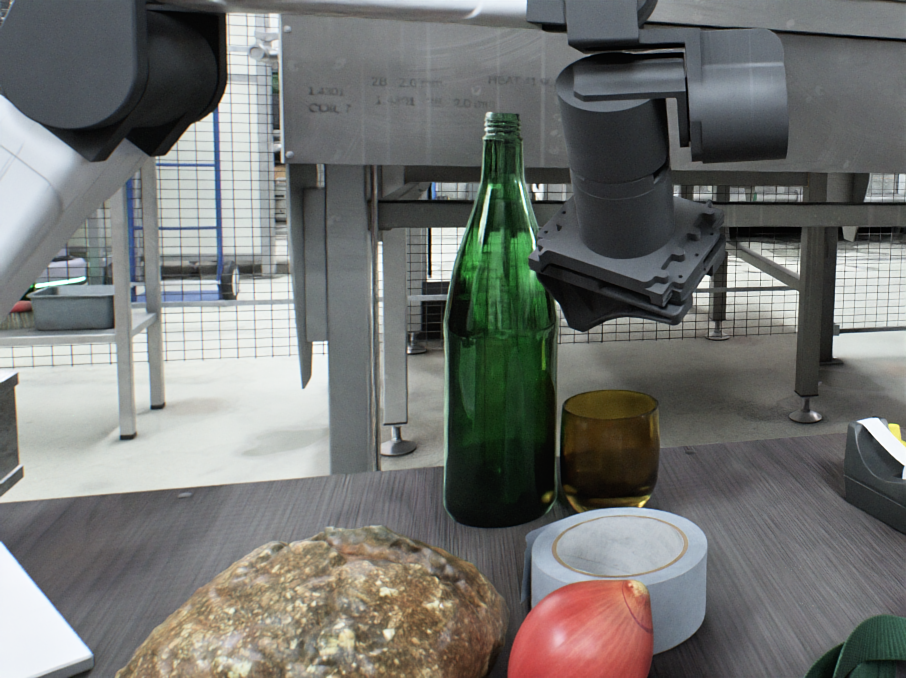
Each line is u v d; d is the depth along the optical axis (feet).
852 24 4.706
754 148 1.615
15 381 3.426
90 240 13.448
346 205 4.672
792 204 5.490
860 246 22.756
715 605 1.979
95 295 8.315
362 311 4.756
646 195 1.672
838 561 2.195
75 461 7.878
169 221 15.400
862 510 2.485
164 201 15.343
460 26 4.198
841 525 2.389
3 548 2.043
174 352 11.271
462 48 4.212
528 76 4.320
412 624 1.470
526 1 1.508
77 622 1.826
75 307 8.312
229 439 8.512
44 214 1.509
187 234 15.507
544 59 4.334
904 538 2.329
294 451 8.284
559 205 5.047
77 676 1.659
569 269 1.808
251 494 2.439
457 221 4.885
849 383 11.050
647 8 1.611
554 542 1.921
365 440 4.835
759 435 9.151
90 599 1.910
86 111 1.426
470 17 1.537
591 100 1.549
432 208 4.837
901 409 10.138
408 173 8.113
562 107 1.571
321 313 4.724
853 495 2.503
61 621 1.773
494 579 2.052
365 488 2.504
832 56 4.797
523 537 2.256
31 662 1.643
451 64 4.205
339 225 4.672
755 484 2.631
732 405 10.051
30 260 1.556
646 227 1.718
